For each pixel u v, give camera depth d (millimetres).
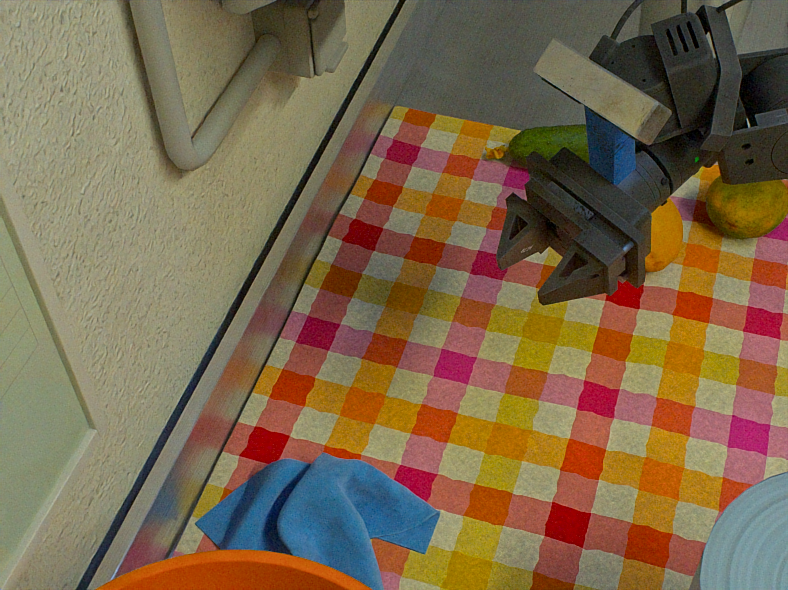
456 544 906
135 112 759
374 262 1119
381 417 992
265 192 1035
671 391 998
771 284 1083
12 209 607
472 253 1123
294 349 1047
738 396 994
